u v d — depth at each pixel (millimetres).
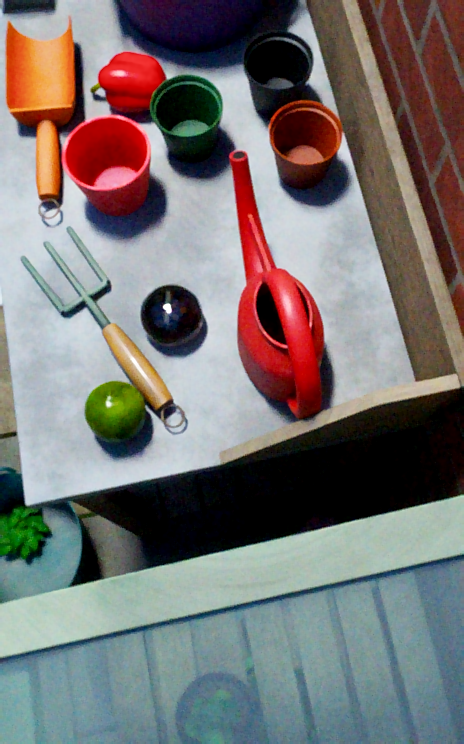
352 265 986
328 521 1547
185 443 908
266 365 835
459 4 672
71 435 909
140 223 1001
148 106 1022
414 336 901
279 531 1731
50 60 1078
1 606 594
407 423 903
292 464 1517
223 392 929
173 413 919
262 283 826
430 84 778
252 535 1730
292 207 1012
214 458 902
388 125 868
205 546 1719
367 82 888
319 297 971
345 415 786
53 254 974
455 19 686
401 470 1240
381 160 893
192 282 975
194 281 975
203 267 982
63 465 897
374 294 973
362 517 1693
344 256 990
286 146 1026
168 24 1021
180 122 1044
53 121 1023
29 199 1011
